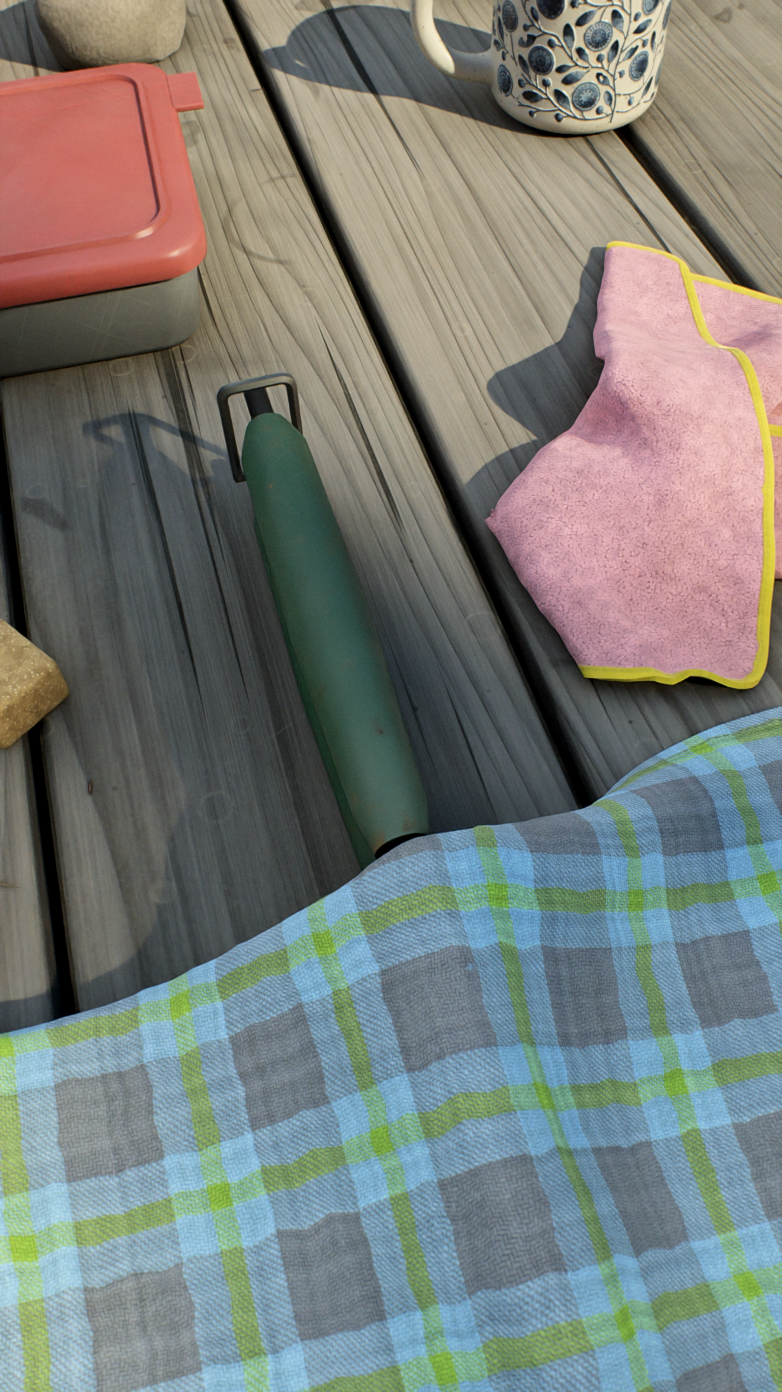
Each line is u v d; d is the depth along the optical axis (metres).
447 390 0.434
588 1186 0.238
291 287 0.475
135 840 0.325
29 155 0.443
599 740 0.341
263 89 0.614
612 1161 0.252
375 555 0.386
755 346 0.419
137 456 0.417
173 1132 0.269
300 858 0.321
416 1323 0.232
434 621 0.369
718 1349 0.235
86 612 0.375
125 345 0.440
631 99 0.524
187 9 0.629
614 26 0.489
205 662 0.362
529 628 0.367
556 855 0.277
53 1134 0.266
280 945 0.272
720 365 0.402
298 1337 0.245
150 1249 0.258
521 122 0.542
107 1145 0.267
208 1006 0.278
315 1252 0.250
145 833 0.326
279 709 0.350
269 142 0.543
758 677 0.349
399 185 0.518
